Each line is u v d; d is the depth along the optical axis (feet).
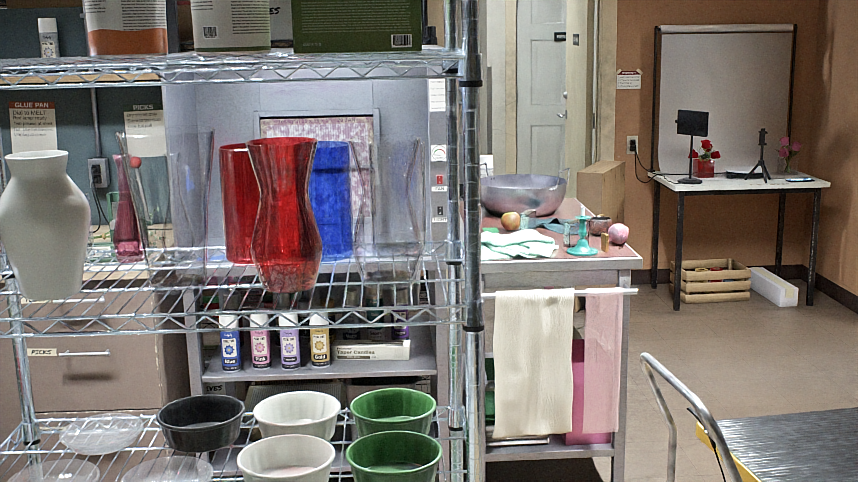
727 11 18.565
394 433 5.328
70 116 11.461
